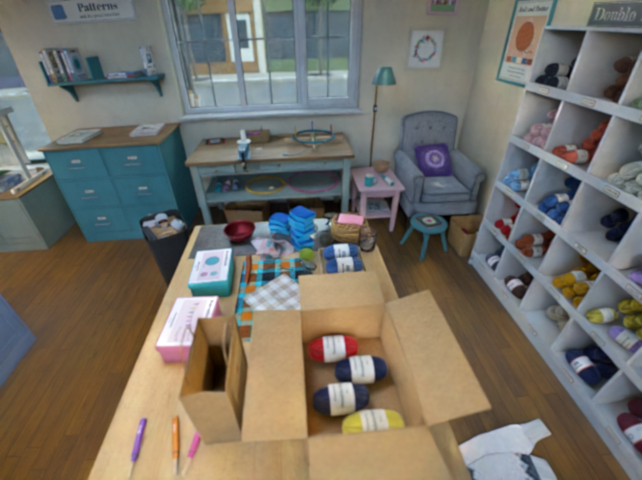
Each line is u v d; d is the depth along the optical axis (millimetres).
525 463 1341
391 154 3274
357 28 2650
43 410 1581
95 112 2795
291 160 2538
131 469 711
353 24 2630
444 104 3018
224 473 715
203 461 736
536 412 1538
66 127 2843
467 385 679
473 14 2593
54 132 2858
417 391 709
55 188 2936
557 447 1397
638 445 1252
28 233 2711
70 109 2758
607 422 1364
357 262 1255
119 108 2796
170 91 2756
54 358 1849
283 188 2913
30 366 1800
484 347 1874
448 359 740
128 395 875
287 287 1238
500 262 2132
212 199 2756
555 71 1623
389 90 2906
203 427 718
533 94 1795
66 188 2588
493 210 2254
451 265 2527
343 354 918
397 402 847
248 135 2865
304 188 2904
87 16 2369
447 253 2660
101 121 2845
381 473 561
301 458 740
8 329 1775
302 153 2596
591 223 1596
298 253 1425
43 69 2397
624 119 1276
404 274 2448
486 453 1384
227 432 747
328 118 3011
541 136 1726
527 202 1836
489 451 1390
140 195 2685
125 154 2471
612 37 1363
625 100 1228
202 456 745
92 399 1637
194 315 1016
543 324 1887
